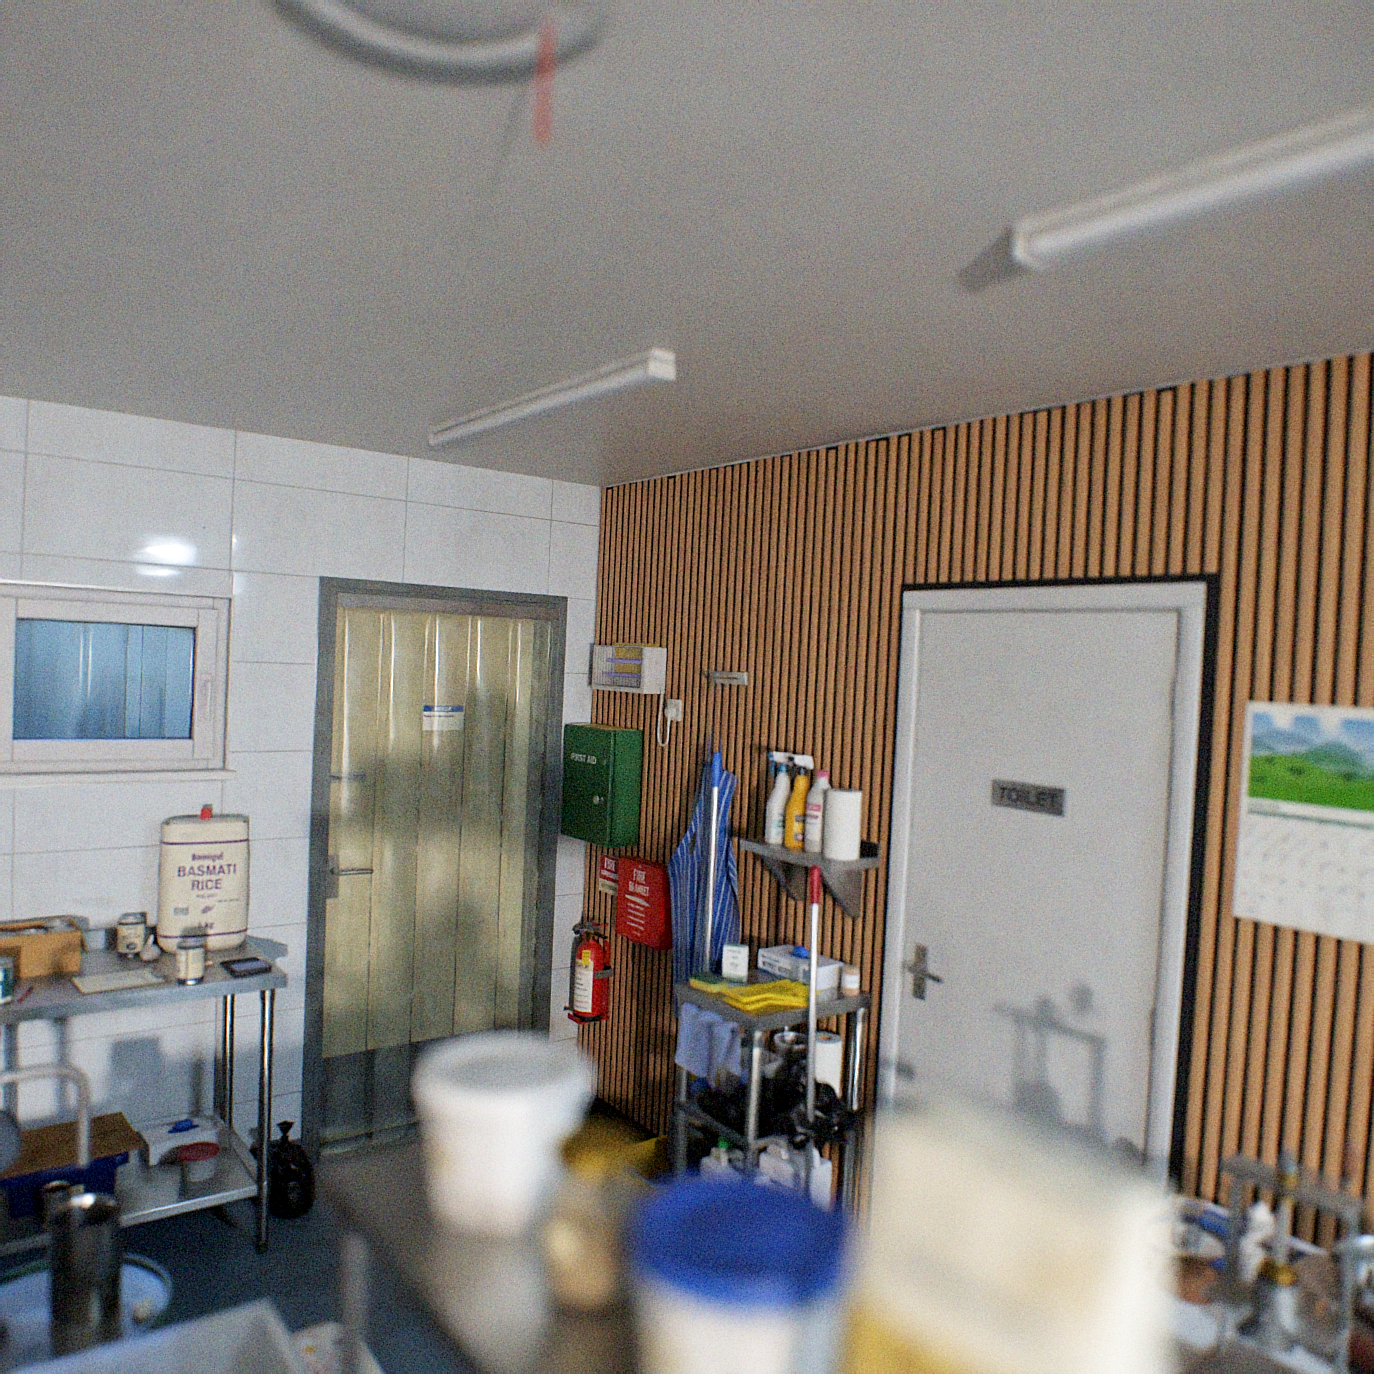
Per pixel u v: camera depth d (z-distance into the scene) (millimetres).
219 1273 3051
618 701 4212
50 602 3193
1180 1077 2370
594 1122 4219
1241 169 1335
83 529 3235
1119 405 2533
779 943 3441
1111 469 2547
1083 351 2236
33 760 3186
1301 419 2201
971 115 1305
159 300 2167
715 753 3419
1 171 1569
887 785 3092
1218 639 2333
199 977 3023
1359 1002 2085
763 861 3530
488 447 3617
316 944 3722
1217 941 2329
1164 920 2406
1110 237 1502
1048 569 2681
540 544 4200
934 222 1630
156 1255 3119
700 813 3593
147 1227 3268
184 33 1192
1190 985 2359
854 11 1106
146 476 3336
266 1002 3144
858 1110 3107
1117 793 2521
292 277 2004
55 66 1268
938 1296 509
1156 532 2453
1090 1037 2559
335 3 1103
